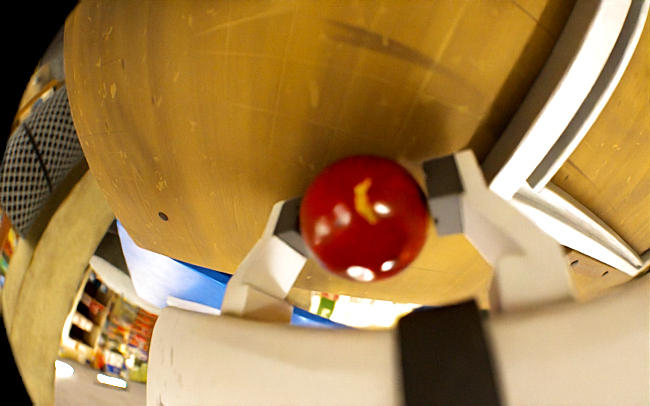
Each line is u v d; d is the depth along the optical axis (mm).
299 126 61
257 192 82
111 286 429
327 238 51
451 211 53
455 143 65
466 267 125
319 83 51
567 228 79
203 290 204
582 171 65
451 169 52
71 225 204
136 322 2542
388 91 53
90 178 252
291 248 75
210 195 82
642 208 74
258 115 57
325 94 54
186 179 74
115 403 1614
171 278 189
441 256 115
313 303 1118
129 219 92
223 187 79
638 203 71
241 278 62
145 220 94
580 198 77
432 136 64
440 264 122
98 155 52
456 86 50
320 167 74
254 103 54
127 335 3136
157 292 240
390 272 57
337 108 57
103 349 2777
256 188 80
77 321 952
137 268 181
